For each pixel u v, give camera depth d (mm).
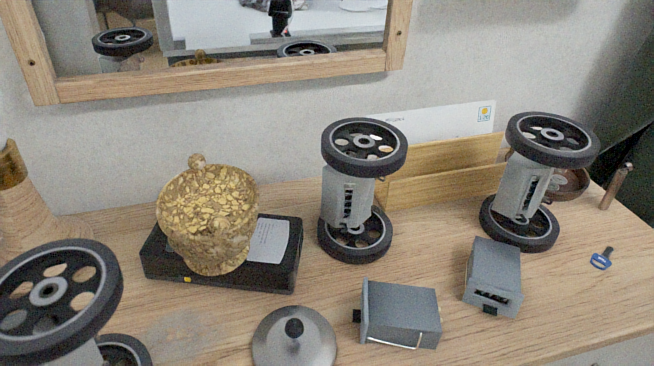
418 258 577
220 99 617
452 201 674
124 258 570
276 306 513
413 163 675
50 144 589
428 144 661
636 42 765
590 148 513
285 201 668
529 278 553
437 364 457
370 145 516
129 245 589
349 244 582
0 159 457
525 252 586
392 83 679
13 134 568
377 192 677
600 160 818
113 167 633
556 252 590
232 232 437
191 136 638
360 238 592
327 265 565
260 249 526
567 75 766
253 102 634
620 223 638
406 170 680
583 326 497
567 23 703
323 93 656
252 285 521
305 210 652
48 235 527
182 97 601
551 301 524
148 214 639
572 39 724
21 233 504
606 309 516
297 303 517
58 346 302
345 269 560
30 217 504
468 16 648
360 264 567
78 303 512
